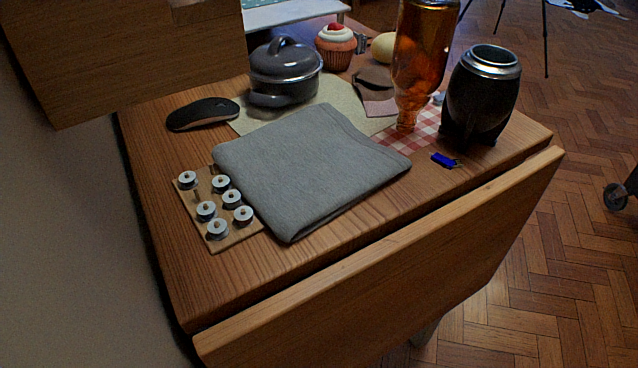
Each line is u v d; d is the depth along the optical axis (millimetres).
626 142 1675
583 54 2433
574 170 1529
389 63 639
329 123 480
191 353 390
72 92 179
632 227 1284
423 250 408
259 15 620
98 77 182
